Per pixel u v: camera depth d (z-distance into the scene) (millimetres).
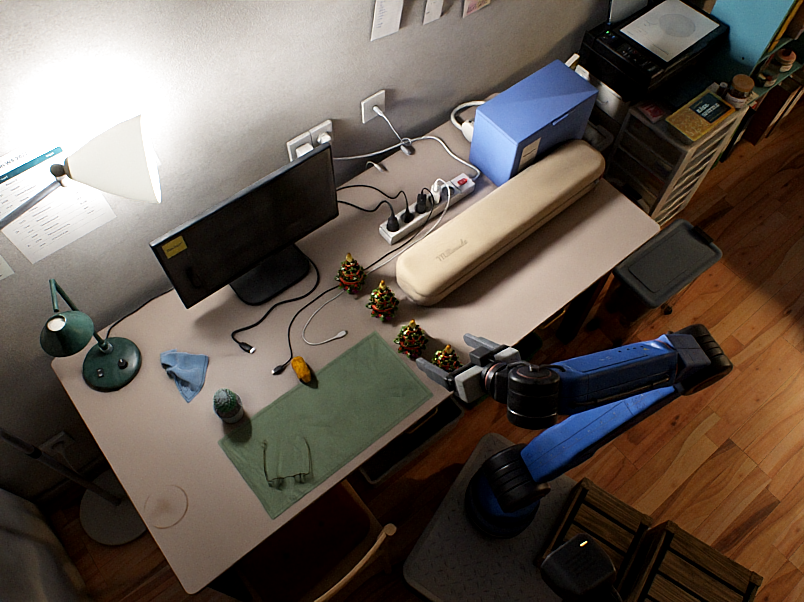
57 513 2224
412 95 1970
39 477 2117
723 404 2458
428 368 1242
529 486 1631
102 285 1678
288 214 1682
